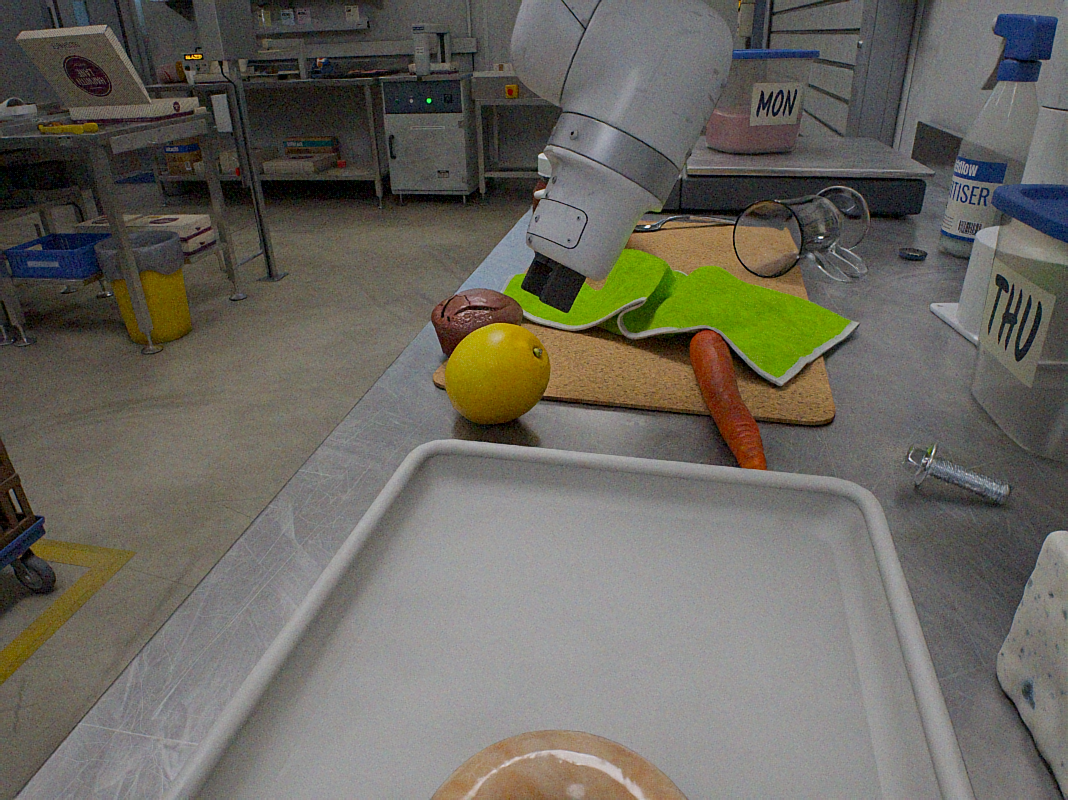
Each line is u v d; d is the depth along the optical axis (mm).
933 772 213
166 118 2892
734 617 295
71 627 1523
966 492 373
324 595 285
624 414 460
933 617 294
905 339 558
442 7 5230
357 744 245
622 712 255
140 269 2811
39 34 2597
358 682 270
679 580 316
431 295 3441
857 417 448
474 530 352
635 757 209
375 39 5429
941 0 1180
